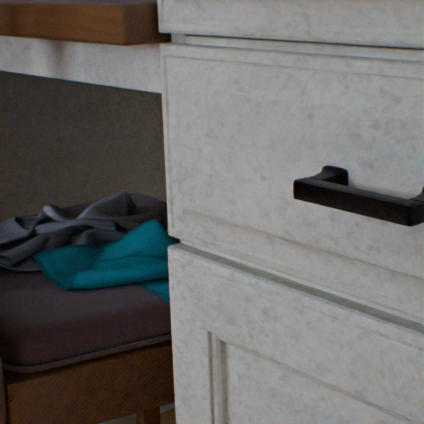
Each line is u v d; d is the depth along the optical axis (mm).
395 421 588
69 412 891
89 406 900
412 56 533
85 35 722
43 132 1448
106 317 904
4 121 1404
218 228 681
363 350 582
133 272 961
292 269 627
